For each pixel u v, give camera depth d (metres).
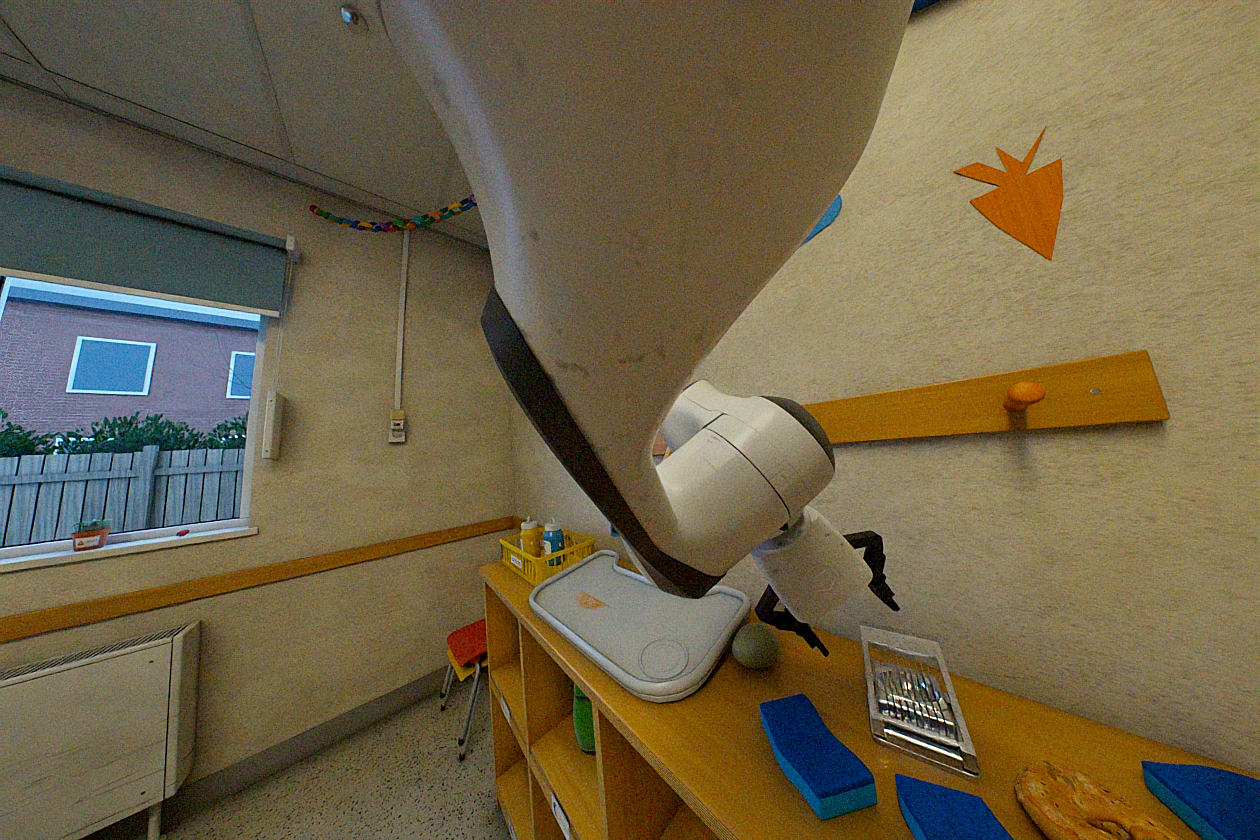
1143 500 0.266
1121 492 0.276
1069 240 0.304
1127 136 0.273
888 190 0.435
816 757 0.262
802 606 0.286
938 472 0.388
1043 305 0.319
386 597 1.248
